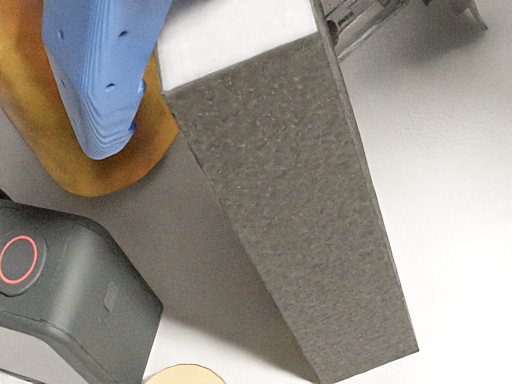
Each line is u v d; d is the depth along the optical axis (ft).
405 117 0.822
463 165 0.789
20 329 0.618
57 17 0.413
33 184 0.854
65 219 0.649
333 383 0.713
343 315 0.635
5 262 0.636
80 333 0.628
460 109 0.817
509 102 0.812
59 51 0.422
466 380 0.700
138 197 0.827
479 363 0.704
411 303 0.737
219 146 0.465
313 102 0.463
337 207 0.537
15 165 0.870
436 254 0.754
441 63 0.843
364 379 0.713
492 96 0.818
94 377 0.662
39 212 0.655
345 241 0.566
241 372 0.731
